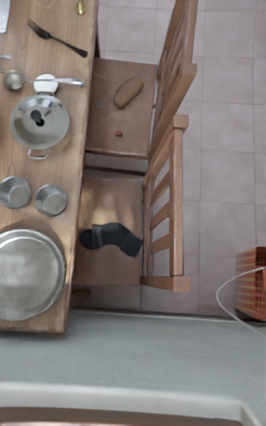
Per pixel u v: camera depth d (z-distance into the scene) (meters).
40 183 0.811
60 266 0.730
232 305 1.478
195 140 1.653
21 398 0.479
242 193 1.594
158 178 1.606
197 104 1.697
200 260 1.520
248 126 1.673
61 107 0.780
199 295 1.485
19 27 0.906
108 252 1.074
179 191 0.639
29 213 0.794
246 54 1.763
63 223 0.789
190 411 0.477
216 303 1.478
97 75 1.218
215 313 1.469
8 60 0.884
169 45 1.082
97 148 1.155
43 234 0.738
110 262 1.067
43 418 0.439
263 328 1.250
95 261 1.067
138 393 0.483
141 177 1.606
